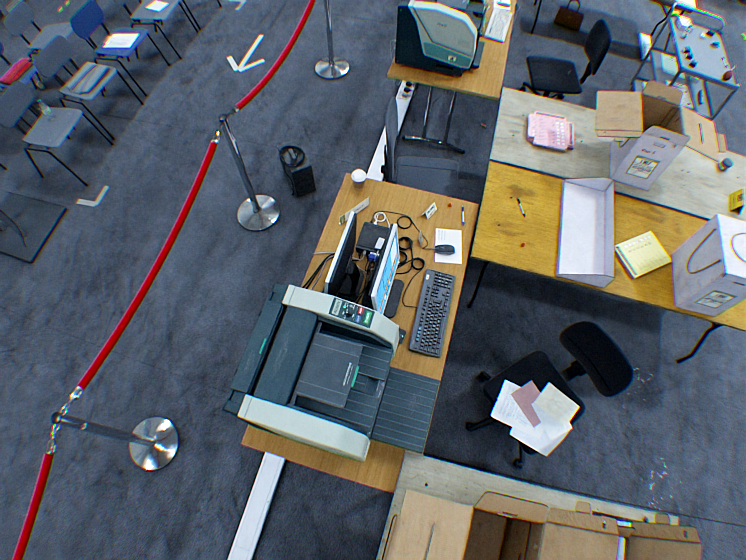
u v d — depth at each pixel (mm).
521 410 2253
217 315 2987
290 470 2547
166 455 2550
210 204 3400
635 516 1735
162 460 2537
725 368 2782
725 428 2598
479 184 3476
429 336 2141
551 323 2952
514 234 2375
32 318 2971
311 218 3334
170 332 2931
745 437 2563
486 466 2550
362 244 2326
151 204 3408
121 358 2846
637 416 2659
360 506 2457
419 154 3614
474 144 3667
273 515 2432
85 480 2490
